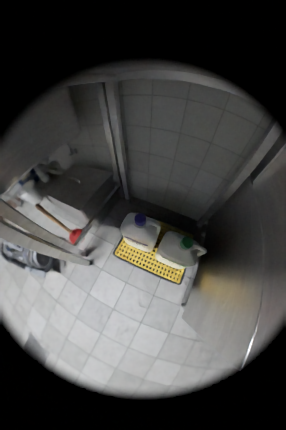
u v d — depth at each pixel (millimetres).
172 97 267
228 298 254
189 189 651
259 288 169
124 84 258
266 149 211
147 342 492
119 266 711
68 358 389
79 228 832
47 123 245
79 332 495
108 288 643
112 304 599
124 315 570
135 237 487
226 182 484
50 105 207
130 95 300
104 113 353
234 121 245
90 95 318
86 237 799
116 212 902
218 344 180
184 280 671
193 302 440
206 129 327
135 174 737
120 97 316
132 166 683
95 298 609
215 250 471
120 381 346
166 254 452
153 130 425
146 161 607
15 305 494
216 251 458
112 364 408
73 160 836
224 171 442
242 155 333
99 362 407
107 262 720
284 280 116
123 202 950
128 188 797
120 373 378
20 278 606
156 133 434
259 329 113
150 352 459
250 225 285
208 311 308
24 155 237
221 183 505
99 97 285
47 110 212
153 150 525
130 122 421
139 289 647
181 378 353
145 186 804
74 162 857
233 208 428
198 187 605
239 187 413
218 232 508
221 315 241
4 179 205
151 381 352
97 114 415
